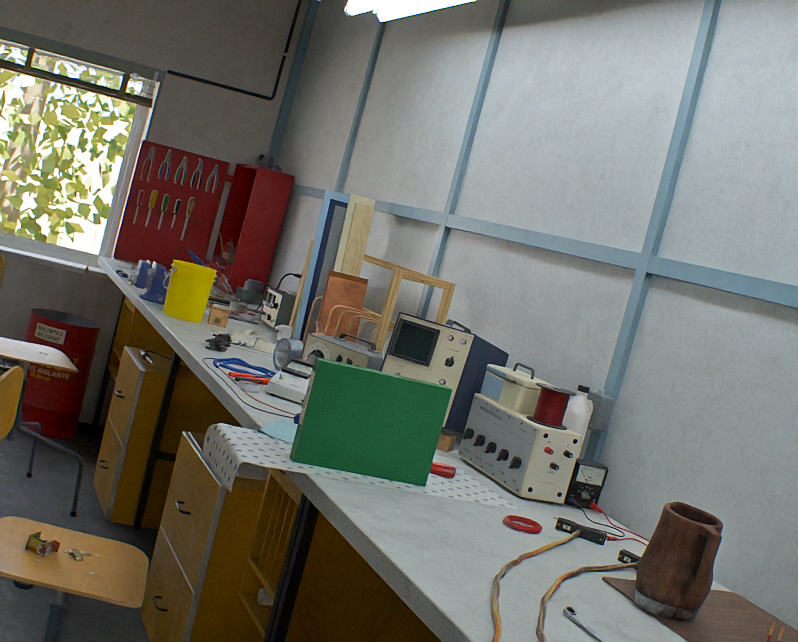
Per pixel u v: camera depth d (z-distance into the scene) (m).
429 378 2.865
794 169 2.256
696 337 2.450
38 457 4.993
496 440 2.634
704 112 2.591
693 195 2.568
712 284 2.407
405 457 2.335
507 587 1.773
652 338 2.603
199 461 3.212
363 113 4.863
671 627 1.752
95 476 4.801
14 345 4.343
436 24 4.300
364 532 1.887
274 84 5.968
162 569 3.360
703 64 2.616
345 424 2.284
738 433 2.252
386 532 1.921
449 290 3.539
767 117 2.370
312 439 2.268
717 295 2.412
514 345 3.205
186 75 5.772
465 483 2.506
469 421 2.780
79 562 2.361
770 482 2.131
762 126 2.380
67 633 3.219
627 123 2.897
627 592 1.904
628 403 2.635
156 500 4.441
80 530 4.177
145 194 5.774
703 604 1.942
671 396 2.488
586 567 1.989
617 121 2.944
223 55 5.844
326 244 4.300
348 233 4.247
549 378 2.991
